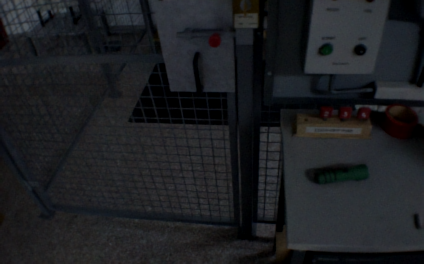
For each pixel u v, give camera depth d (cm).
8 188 195.8
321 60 76.9
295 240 66.7
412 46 78.9
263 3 81.1
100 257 157.5
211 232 162.9
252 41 84.6
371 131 88.4
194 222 161.2
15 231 170.9
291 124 93.3
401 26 75.9
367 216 69.0
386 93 86.3
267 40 82.8
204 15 84.9
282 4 77.4
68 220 175.3
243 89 98.9
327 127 86.0
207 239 160.3
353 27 70.1
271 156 197.9
